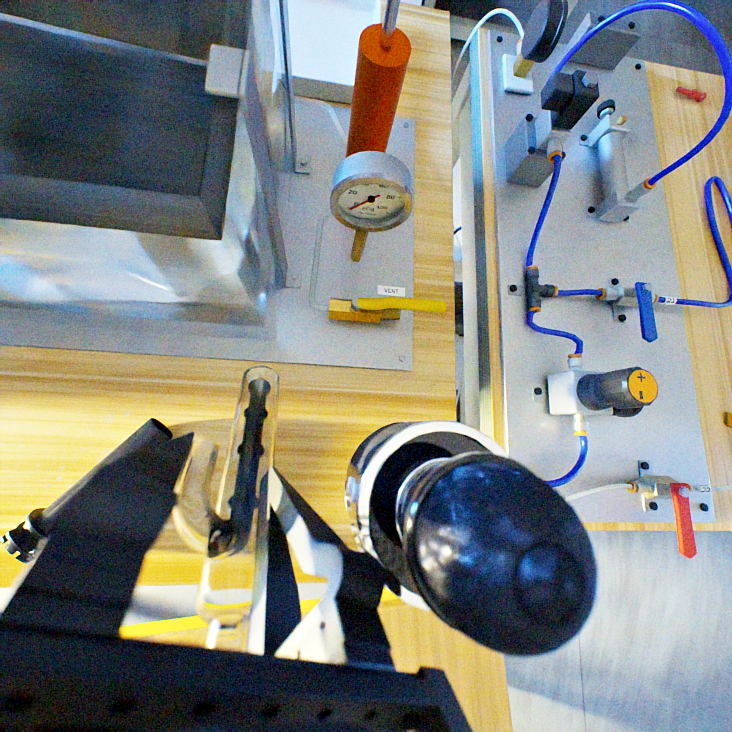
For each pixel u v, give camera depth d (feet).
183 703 0.202
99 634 0.194
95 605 0.202
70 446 0.962
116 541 0.238
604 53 1.362
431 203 1.278
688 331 1.248
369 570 0.363
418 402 1.125
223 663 0.222
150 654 0.201
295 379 1.084
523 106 1.318
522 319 1.141
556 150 1.063
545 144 1.098
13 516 0.912
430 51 1.417
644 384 0.838
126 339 1.018
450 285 1.223
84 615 0.194
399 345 1.133
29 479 0.933
